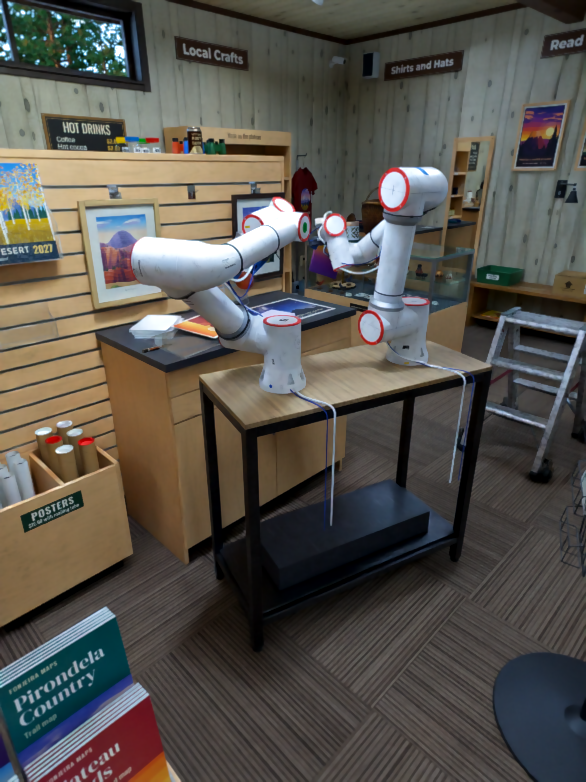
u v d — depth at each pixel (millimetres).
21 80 3643
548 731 1469
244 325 1509
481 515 2386
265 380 1557
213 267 1148
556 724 1484
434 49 5025
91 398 2102
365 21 4936
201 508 2029
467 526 2313
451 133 5131
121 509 1946
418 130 5363
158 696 1580
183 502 1950
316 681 1623
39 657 460
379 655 1708
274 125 5290
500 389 3726
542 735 1461
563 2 3839
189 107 4576
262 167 2386
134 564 2092
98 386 2109
